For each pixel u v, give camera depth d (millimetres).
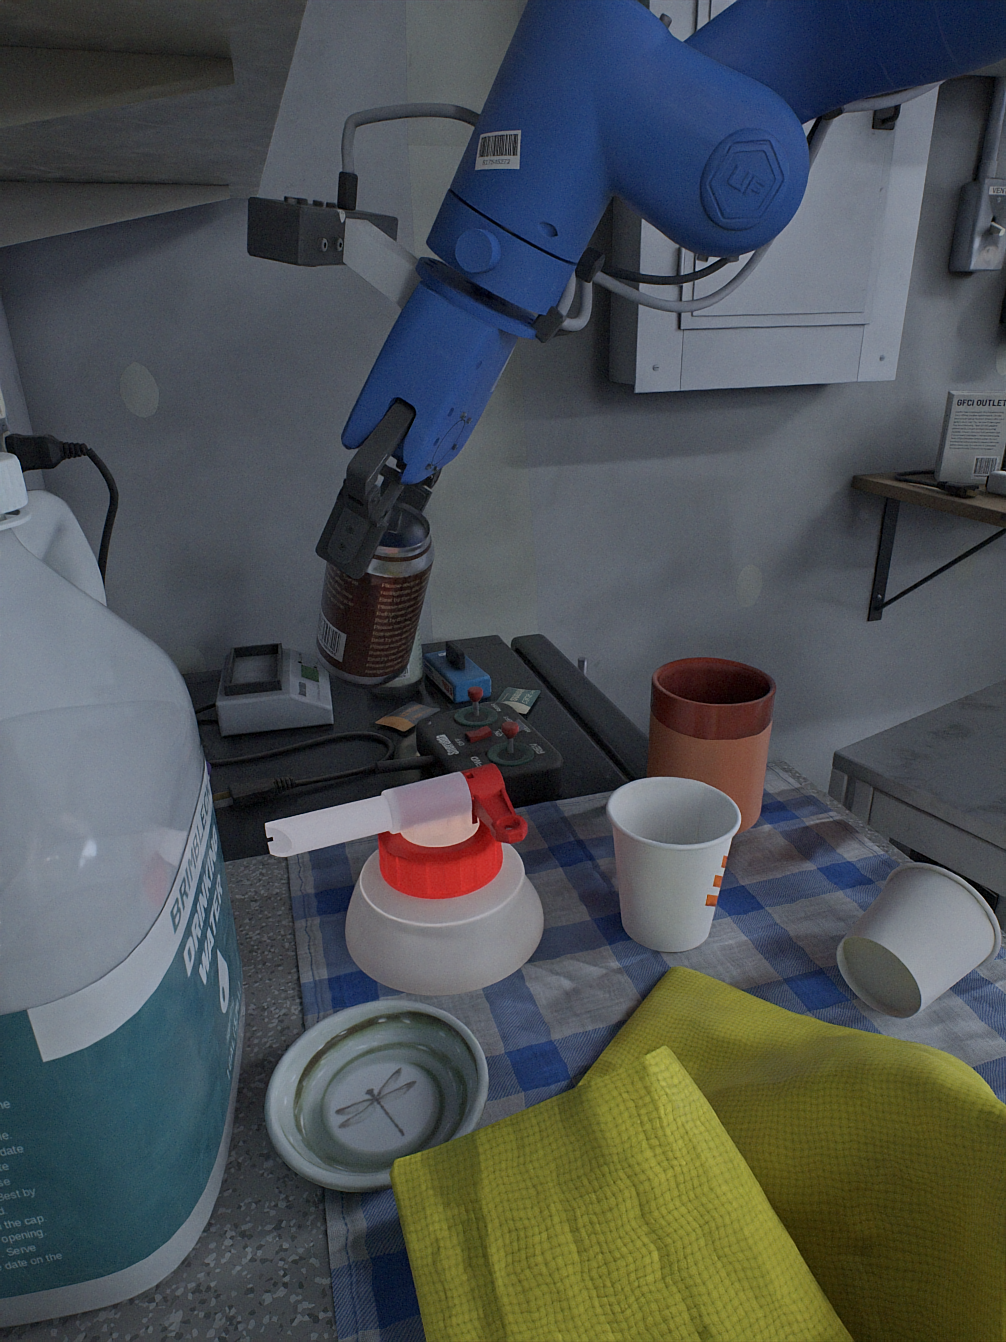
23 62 393
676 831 505
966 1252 263
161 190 786
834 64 457
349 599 526
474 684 927
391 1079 387
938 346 1232
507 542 1148
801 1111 314
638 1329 250
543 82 376
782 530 1269
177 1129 305
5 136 575
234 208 915
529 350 1063
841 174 991
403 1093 380
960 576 1403
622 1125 270
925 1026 420
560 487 1141
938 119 1108
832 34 446
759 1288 252
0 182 749
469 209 408
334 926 499
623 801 490
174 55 410
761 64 462
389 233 501
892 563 1352
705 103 378
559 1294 258
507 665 1027
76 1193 280
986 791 644
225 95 484
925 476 1246
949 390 1265
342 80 902
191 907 326
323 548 502
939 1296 270
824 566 1316
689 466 1186
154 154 648
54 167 692
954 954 413
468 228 410
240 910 517
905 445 1278
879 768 680
